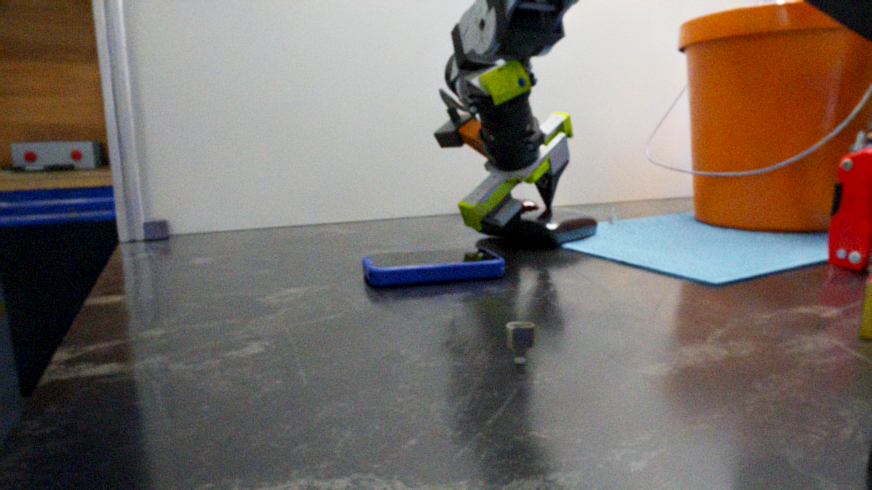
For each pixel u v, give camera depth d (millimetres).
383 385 309
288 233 793
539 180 700
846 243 548
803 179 695
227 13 772
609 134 1059
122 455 243
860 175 530
